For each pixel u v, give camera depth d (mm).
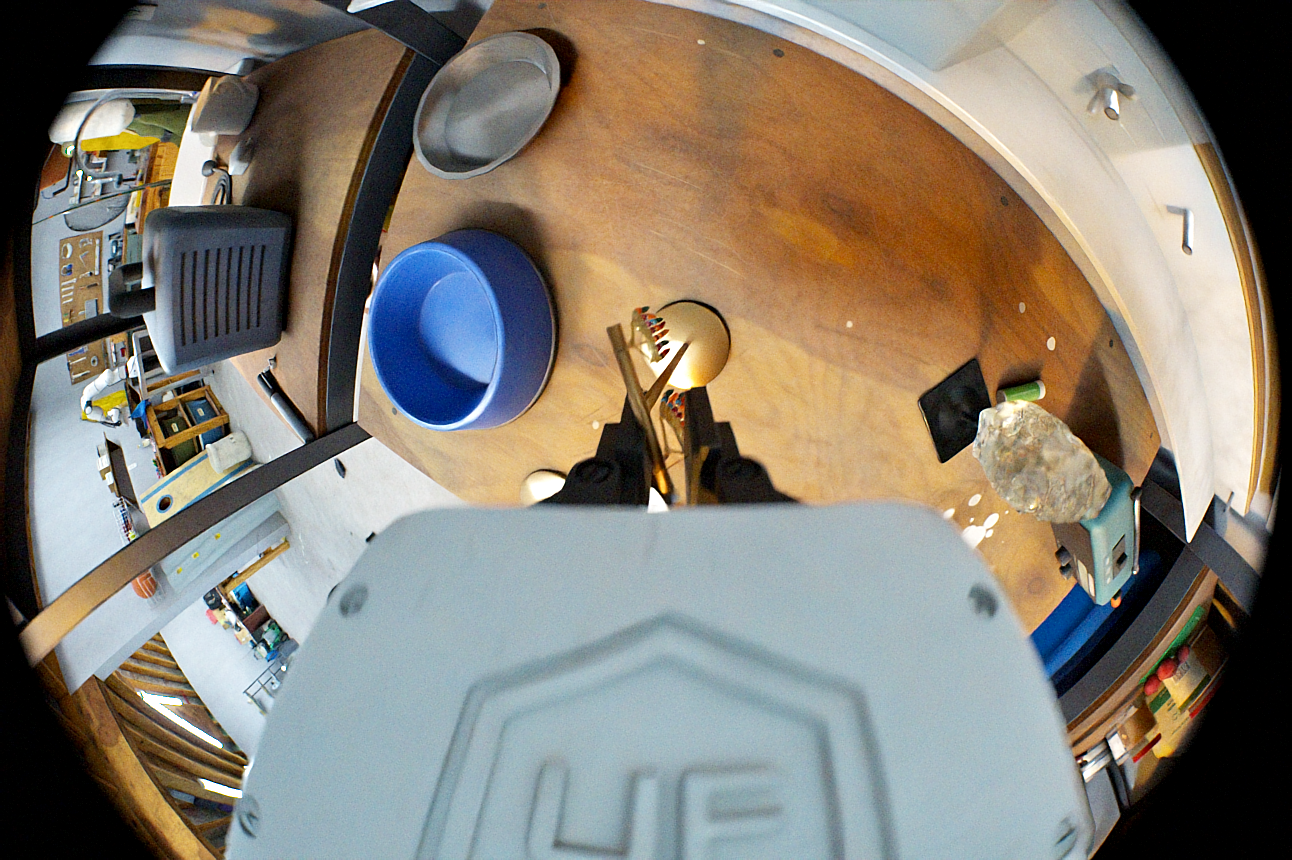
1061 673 175
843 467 231
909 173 156
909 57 56
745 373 227
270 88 175
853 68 138
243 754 1986
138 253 1112
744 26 143
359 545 1857
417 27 141
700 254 209
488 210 227
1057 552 172
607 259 223
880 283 187
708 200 197
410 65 169
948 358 188
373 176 219
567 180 210
